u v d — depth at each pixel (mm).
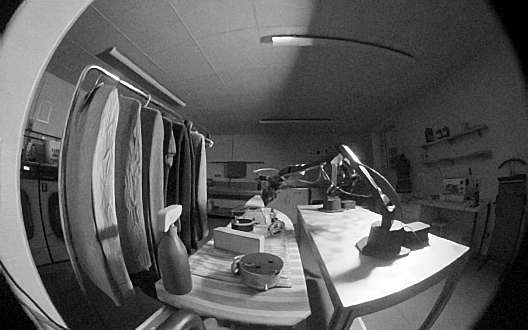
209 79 1850
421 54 842
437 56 726
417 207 1323
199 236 794
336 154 545
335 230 619
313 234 605
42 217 427
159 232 454
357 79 1652
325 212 982
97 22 559
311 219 846
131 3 565
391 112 2429
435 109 1321
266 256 382
